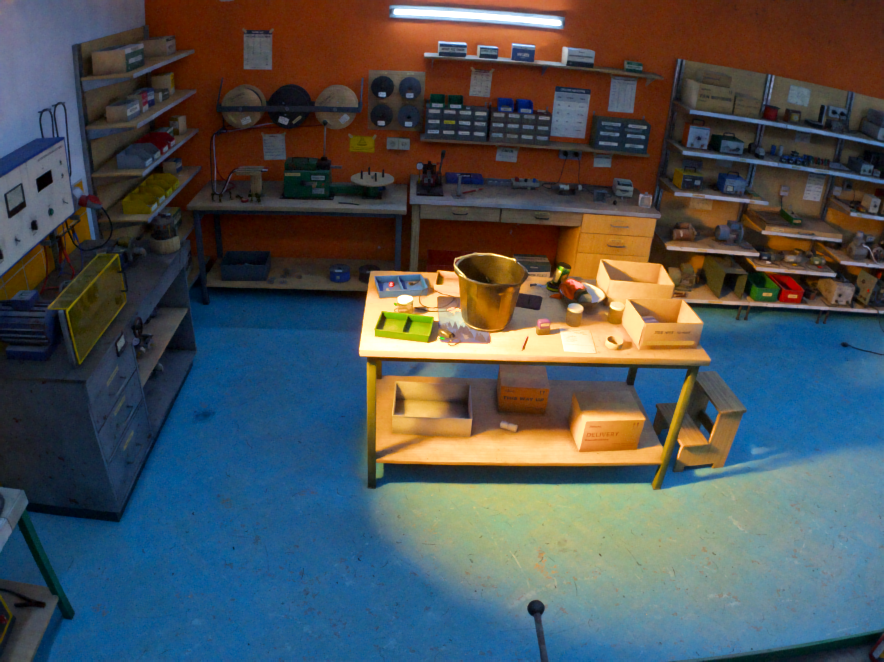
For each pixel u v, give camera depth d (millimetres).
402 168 4922
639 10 4340
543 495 3303
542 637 1277
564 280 3396
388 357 2892
